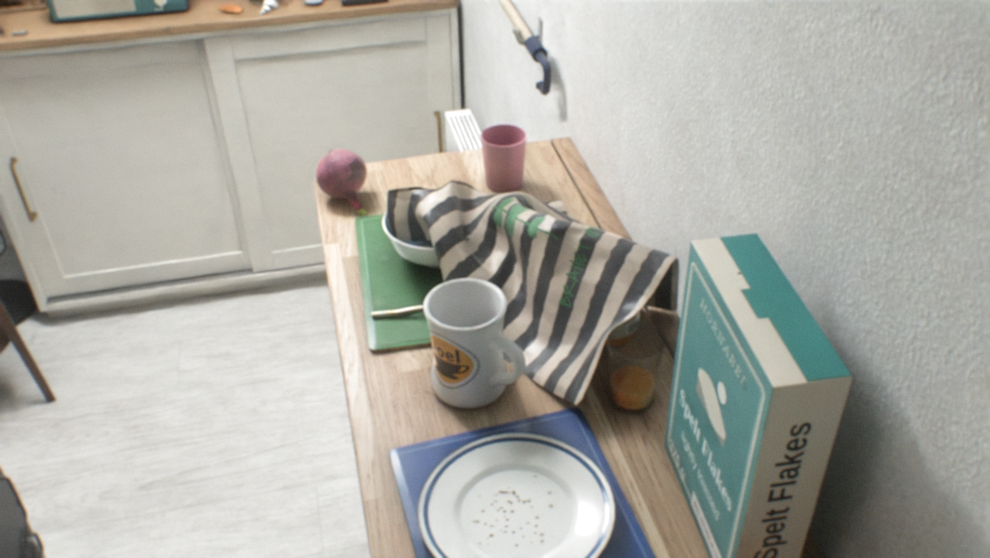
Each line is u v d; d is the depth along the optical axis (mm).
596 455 987
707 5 968
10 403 2346
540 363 1093
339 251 1292
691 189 1081
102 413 2317
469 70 2353
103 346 2514
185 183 2450
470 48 2295
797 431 726
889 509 776
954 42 616
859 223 755
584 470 952
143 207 2462
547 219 1111
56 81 2214
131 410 2325
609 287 1066
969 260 633
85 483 2142
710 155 1016
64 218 2427
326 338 2536
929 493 718
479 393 1036
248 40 2237
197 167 2431
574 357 1067
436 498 927
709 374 829
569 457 965
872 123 718
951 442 682
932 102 646
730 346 769
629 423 1030
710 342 817
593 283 1077
